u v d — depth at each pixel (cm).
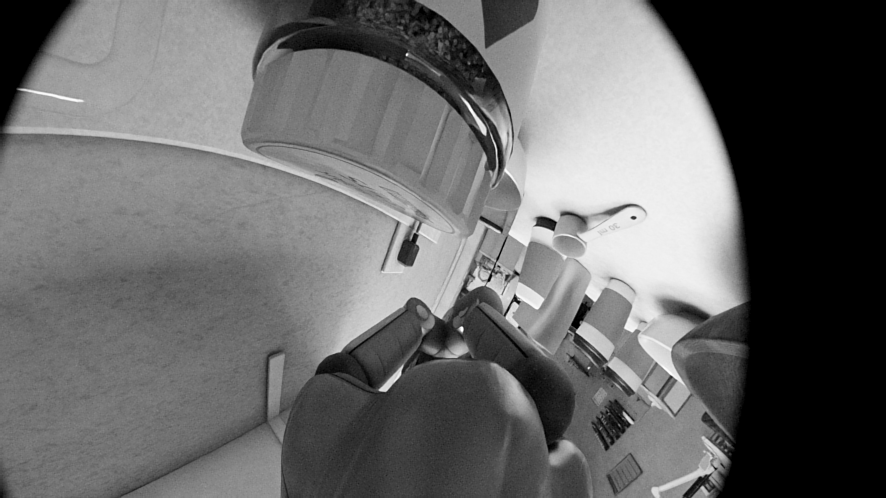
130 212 5.3
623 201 5.2
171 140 5.0
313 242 18.3
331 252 21.1
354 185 6.2
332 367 5.5
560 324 21.3
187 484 13.4
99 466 5.7
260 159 9.4
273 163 10.2
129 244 5.8
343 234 21.1
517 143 8.1
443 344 8.9
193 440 15.4
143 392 9.1
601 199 7.0
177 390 12.1
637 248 6.2
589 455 135.9
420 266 49.0
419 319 8.5
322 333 27.8
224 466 17.7
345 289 27.0
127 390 7.8
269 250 14.8
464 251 184.4
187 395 13.2
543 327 22.6
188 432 14.4
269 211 13.0
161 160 5.5
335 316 28.4
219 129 6.6
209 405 15.9
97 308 5.0
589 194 7.9
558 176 9.6
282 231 14.9
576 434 183.1
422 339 8.9
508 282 679.9
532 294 19.6
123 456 7.9
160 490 10.9
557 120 5.6
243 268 13.6
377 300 37.5
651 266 5.5
